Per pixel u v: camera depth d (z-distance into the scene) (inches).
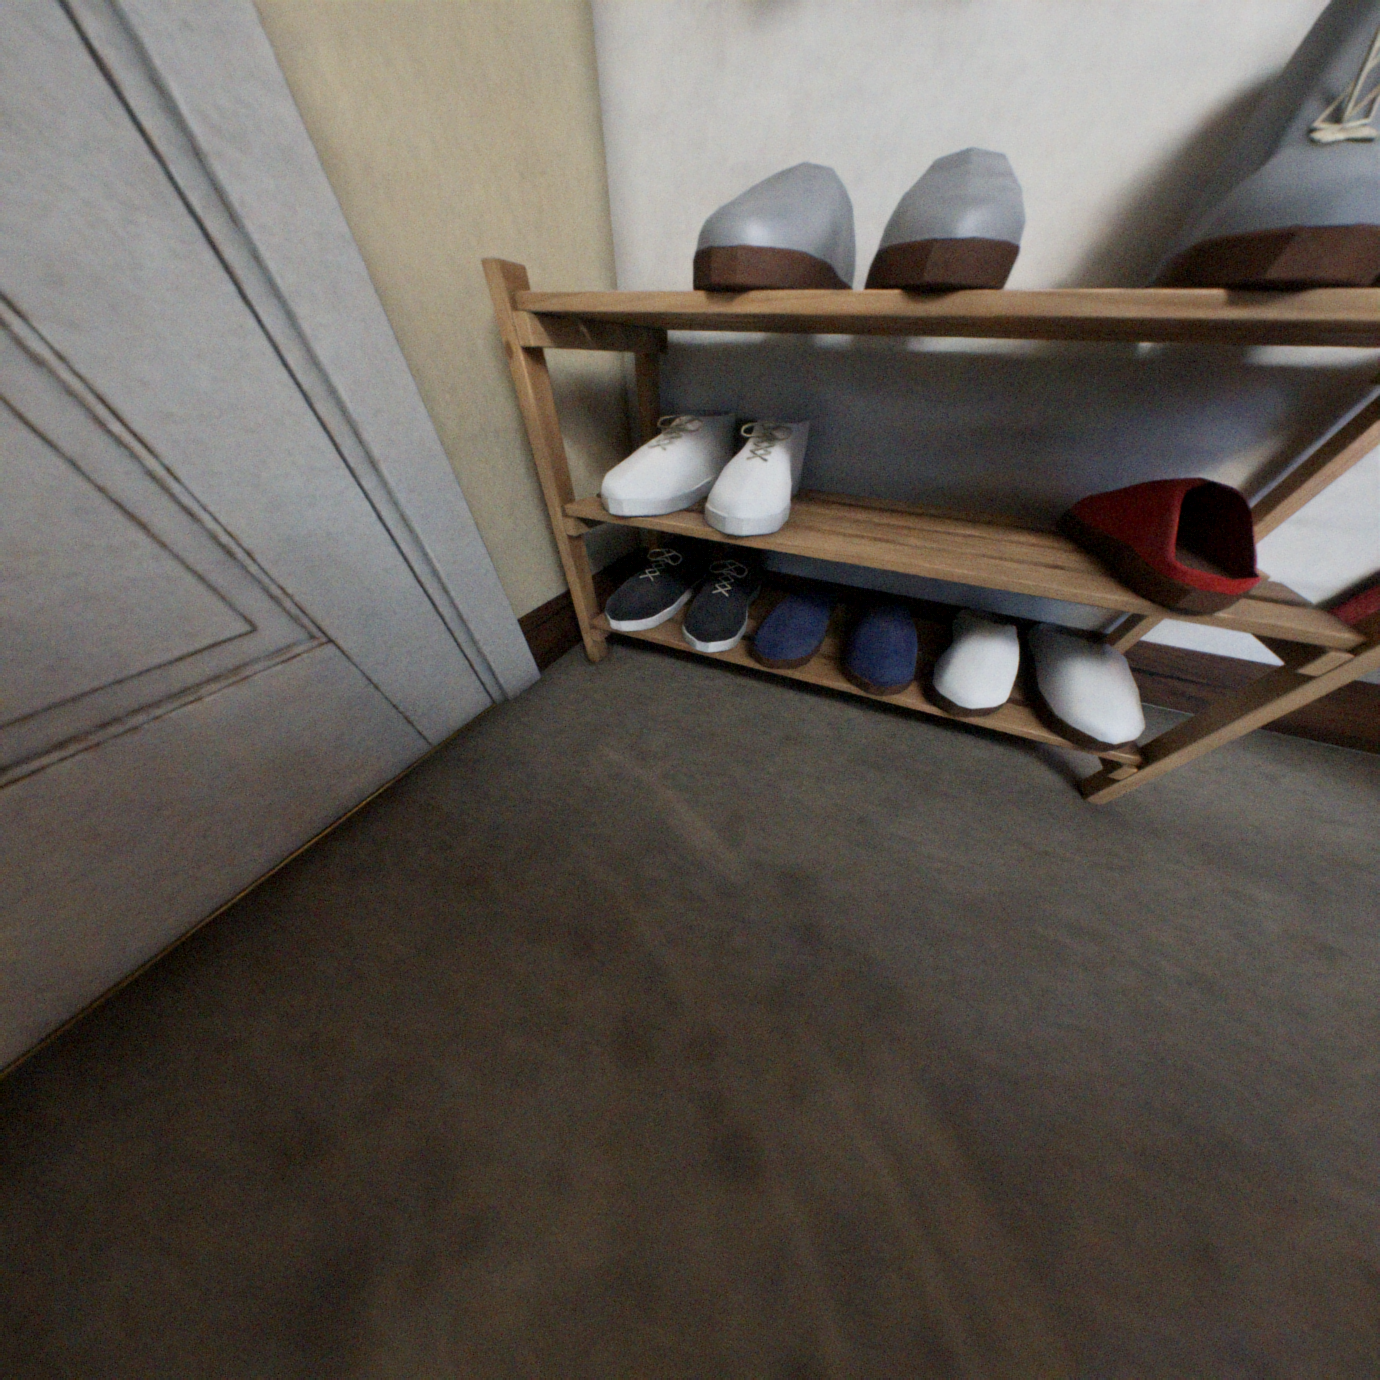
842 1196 10.29
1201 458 17.37
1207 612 12.50
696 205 17.54
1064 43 12.23
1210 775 21.66
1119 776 18.23
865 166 15.18
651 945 14.51
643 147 16.90
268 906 15.07
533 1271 9.30
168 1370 8.26
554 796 19.22
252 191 9.46
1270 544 18.51
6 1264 9.13
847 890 16.26
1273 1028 13.27
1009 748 22.69
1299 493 15.76
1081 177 13.71
